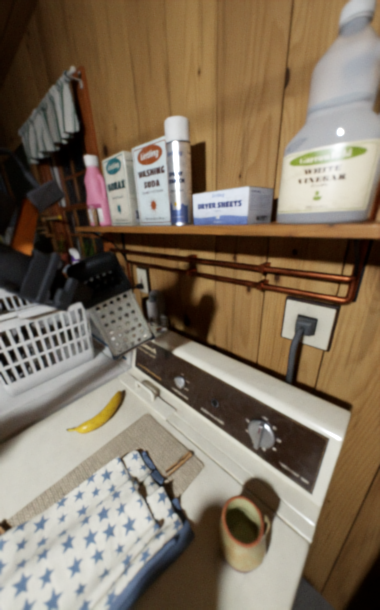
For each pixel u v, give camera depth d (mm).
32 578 341
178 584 355
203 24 552
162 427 620
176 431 610
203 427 618
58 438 604
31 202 279
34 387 791
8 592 326
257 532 397
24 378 753
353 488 655
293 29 441
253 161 569
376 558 673
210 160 651
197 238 774
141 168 710
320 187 345
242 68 523
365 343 521
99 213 926
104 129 944
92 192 906
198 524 423
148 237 966
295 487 469
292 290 560
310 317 569
